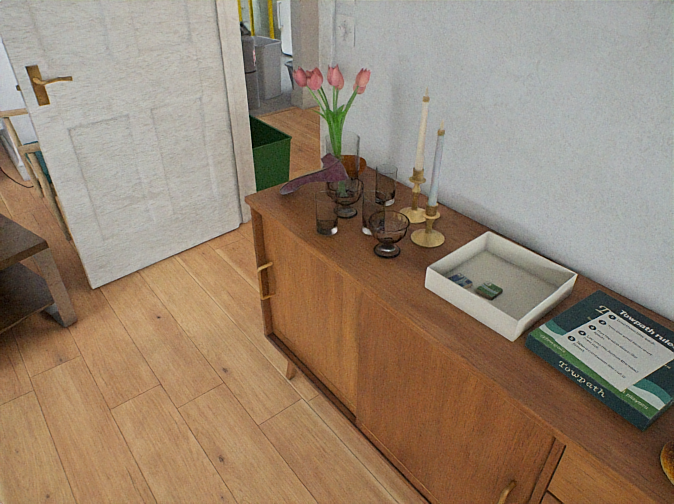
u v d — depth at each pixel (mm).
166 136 2355
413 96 1465
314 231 1385
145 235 2486
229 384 1949
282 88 5106
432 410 1182
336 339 1494
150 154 2322
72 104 2003
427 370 1139
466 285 1170
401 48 1435
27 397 1894
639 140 1021
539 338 996
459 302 1114
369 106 1633
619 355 957
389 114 1572
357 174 1609
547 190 1229
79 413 1835
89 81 2010
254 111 4533
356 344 1406
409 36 1396
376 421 1432
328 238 1356
